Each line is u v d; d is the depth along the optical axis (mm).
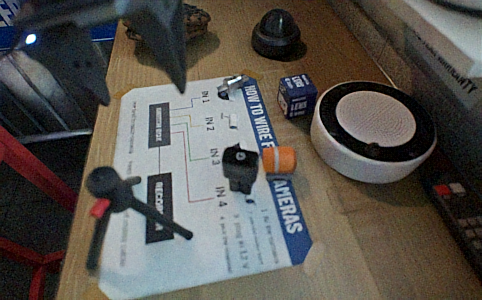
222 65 568
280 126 462
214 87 524
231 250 336
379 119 396
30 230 1176
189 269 323
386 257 329
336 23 666
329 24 664
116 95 513
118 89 525
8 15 841
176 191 387
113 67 568
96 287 312
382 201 375
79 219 364
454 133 426
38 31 238
